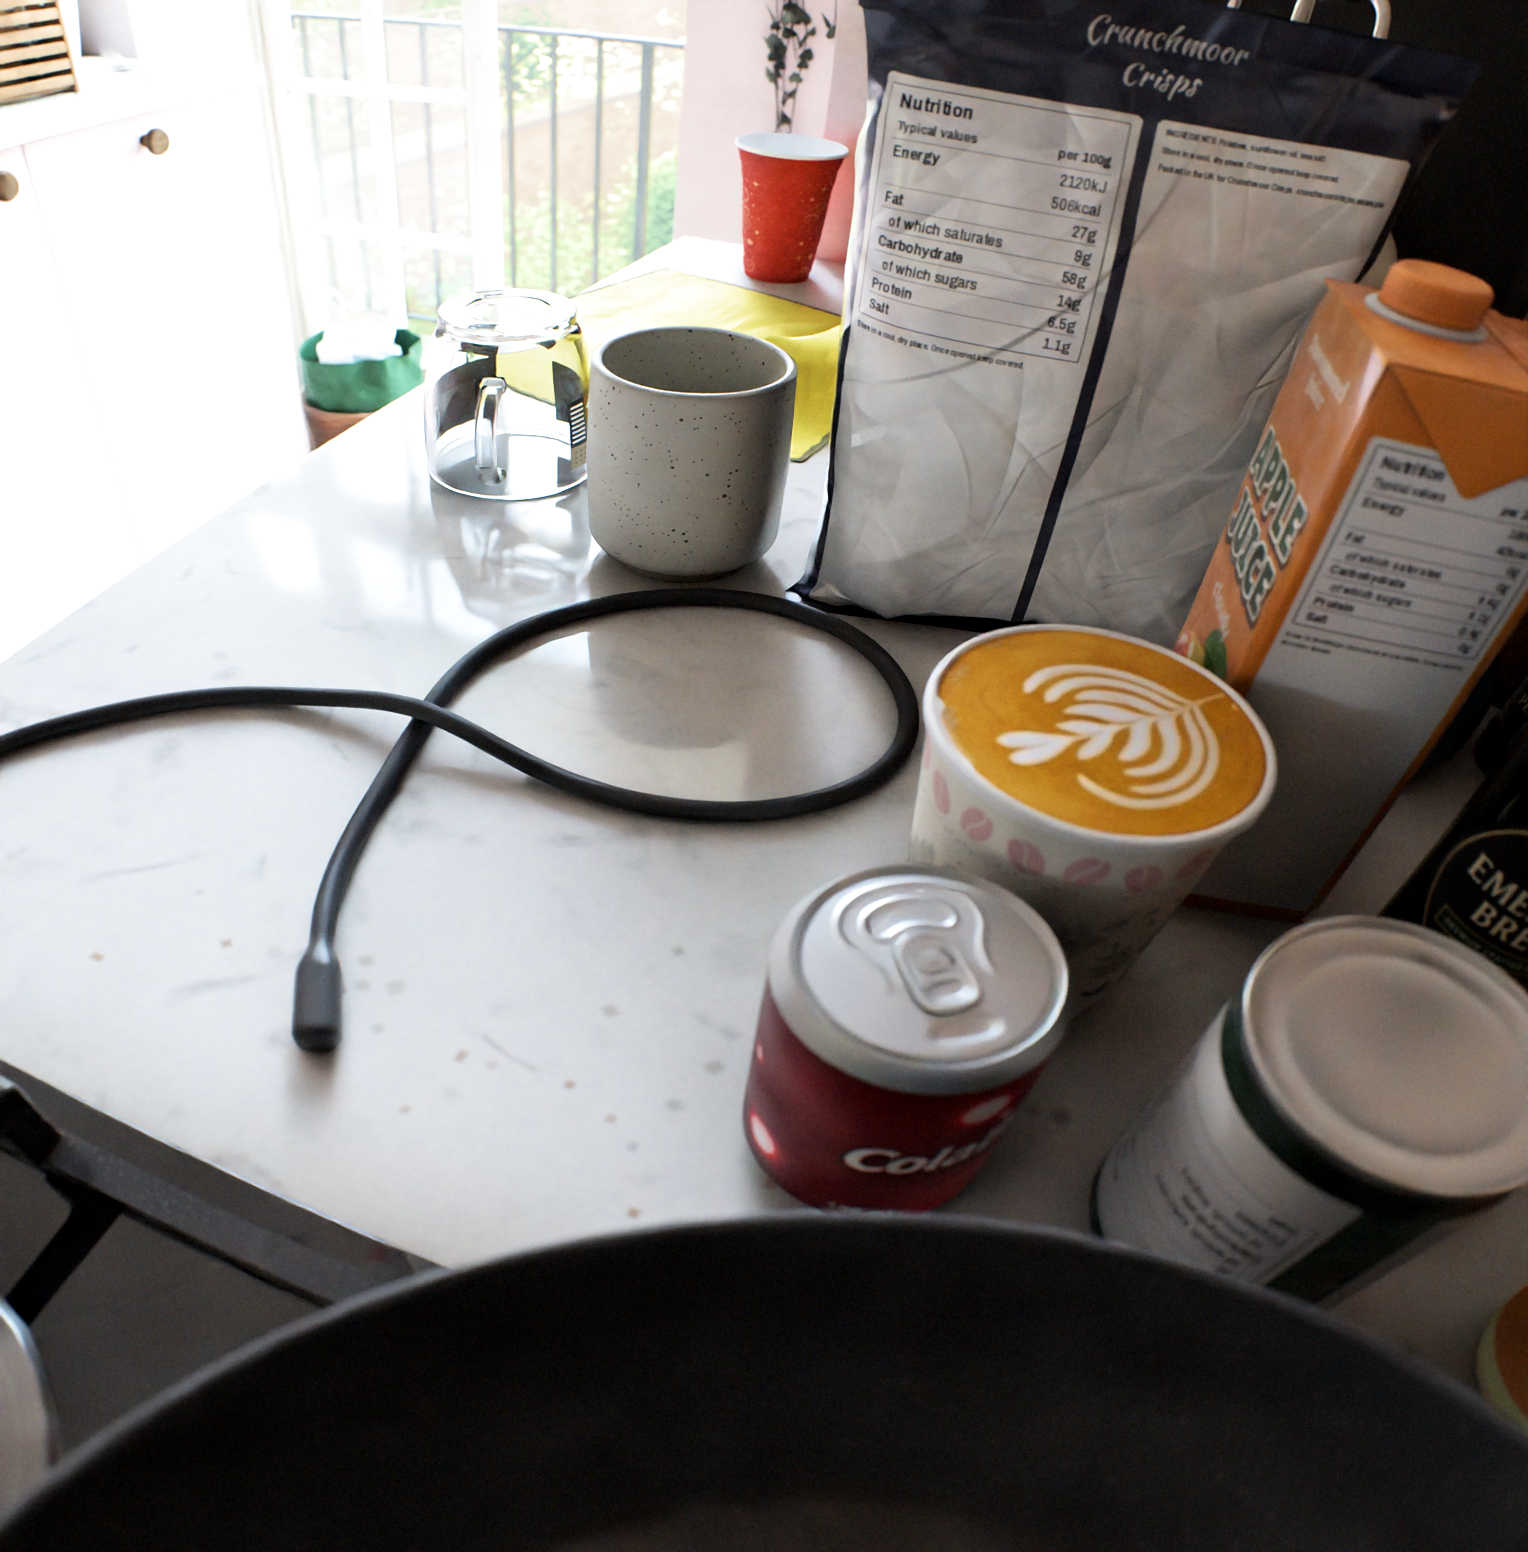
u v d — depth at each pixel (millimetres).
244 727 417
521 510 545
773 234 789
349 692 419
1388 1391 161
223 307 1667
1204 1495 181
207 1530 153
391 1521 170
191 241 1549
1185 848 261
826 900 266
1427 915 310
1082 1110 324
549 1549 183
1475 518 261
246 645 453
